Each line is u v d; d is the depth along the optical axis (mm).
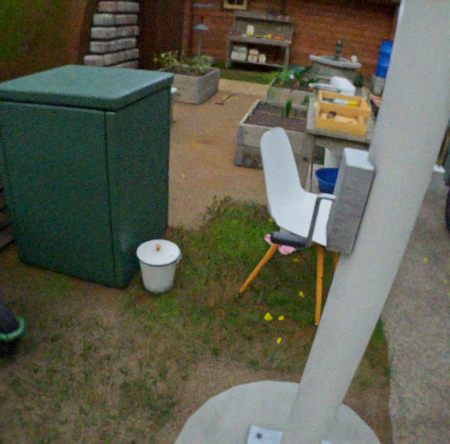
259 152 3576
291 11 9014
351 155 670
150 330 1777
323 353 852
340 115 2563
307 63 9557
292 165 2054
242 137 3540
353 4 8601
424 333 1909
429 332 1917
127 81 1795
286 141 1989
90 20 5442
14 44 5483
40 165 1747
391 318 1997
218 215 2781
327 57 8611
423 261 2518
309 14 8967
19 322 1459
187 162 3644
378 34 8809
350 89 4206
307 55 9460
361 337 795
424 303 2126
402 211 639
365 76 9401
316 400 919
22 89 1579
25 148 1719
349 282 744
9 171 1807
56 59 5438
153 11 6455
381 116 611
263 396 1524
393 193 628
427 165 601
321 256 1831
